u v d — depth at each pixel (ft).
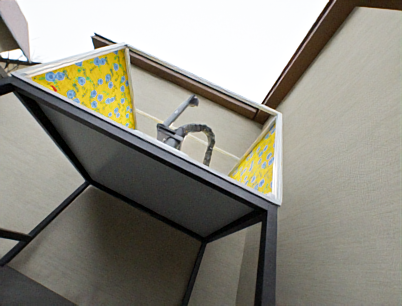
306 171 4.284
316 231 3.139
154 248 4.924
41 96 2.394
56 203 4.989
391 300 1.803
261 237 2.025
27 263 4.018
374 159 2.712
